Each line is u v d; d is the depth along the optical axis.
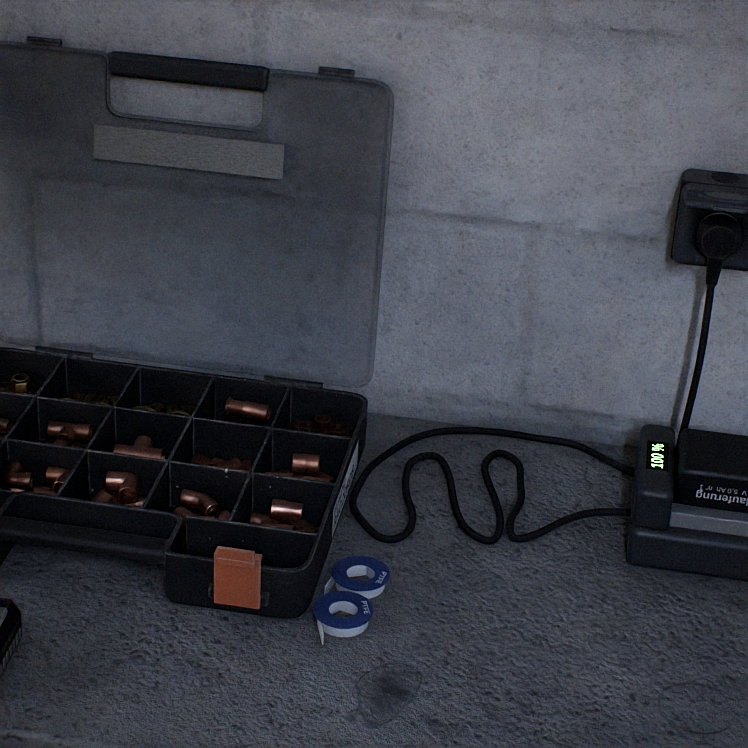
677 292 1.594
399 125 1.563
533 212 1.581
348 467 1.533
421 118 1.555
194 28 1.553
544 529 1.528
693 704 1.331
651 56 1.488
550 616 1.423
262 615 1.400
